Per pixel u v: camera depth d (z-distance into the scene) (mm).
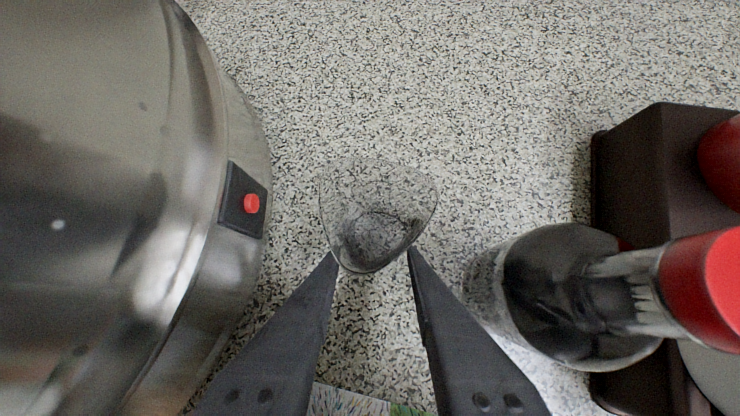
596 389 180
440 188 233
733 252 61
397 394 190
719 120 179
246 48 296
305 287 125
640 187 183
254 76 283
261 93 276
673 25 267
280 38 297
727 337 58
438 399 87
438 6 295
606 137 224
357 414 188
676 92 245
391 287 212
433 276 134
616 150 210
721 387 128
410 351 198
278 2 313
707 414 134
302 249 226
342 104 266
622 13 276
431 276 134
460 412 74
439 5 295
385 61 278
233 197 162
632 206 186
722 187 161
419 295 121
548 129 243
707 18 267
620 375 168
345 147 251
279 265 223
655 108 186
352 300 211
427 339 106
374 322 205
